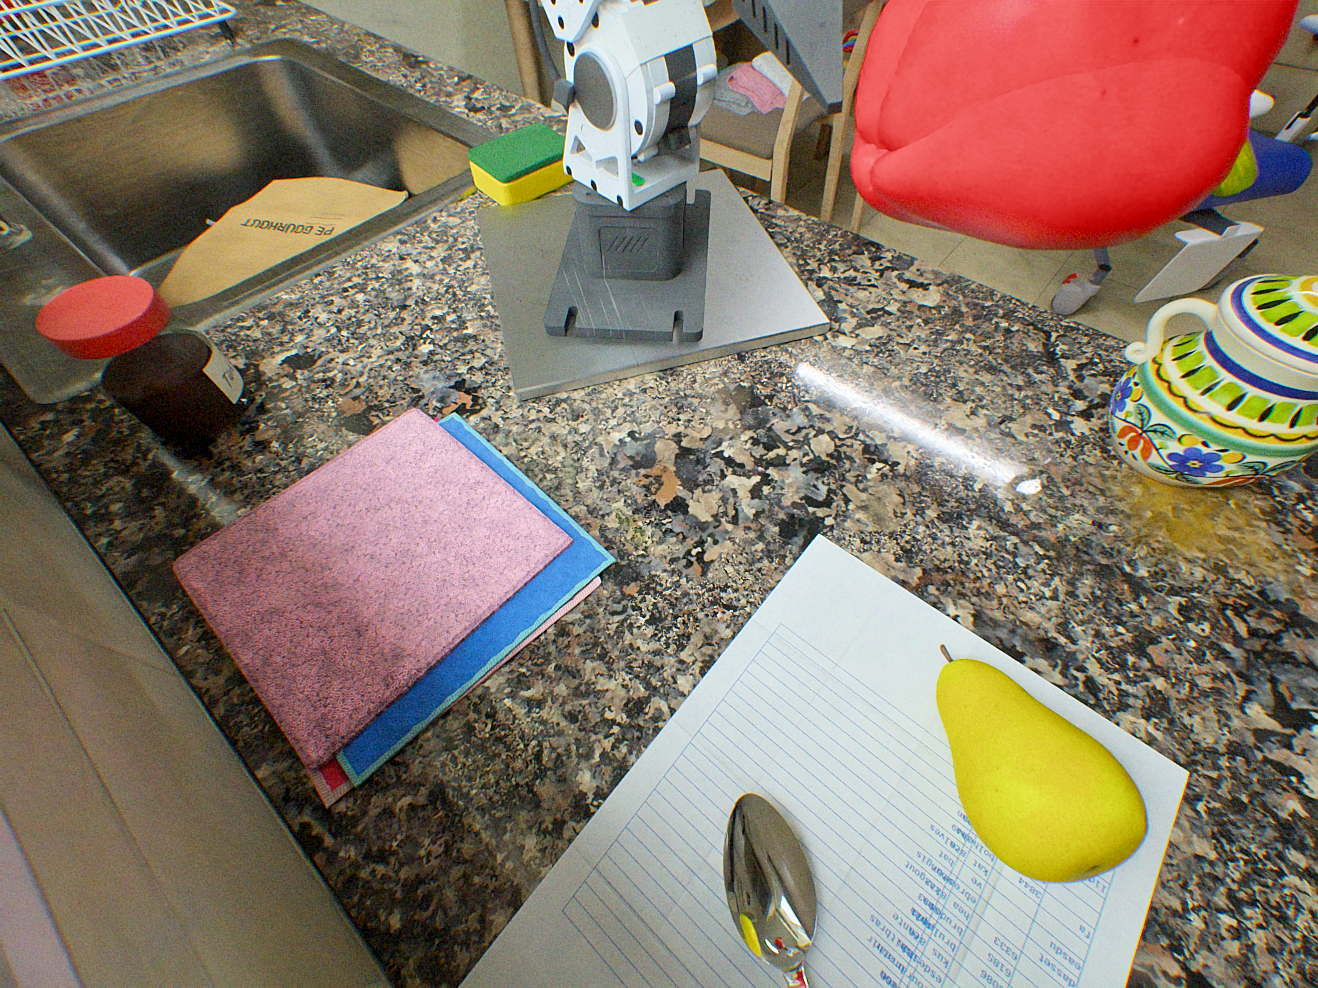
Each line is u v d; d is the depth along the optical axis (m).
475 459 0.391
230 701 0.312
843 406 0.427
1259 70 0.122
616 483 0.390
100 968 0.145
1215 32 0.114
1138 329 1.810
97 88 0.751
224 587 0.340
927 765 0.288
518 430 0.418
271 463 0.404
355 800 0.284
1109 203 0.133
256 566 0.347
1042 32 0.115
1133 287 1.927
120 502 0.387
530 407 0.431
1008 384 0.437
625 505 0.380
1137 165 0.127
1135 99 0.120
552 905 0.258
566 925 0.254
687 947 0.249
